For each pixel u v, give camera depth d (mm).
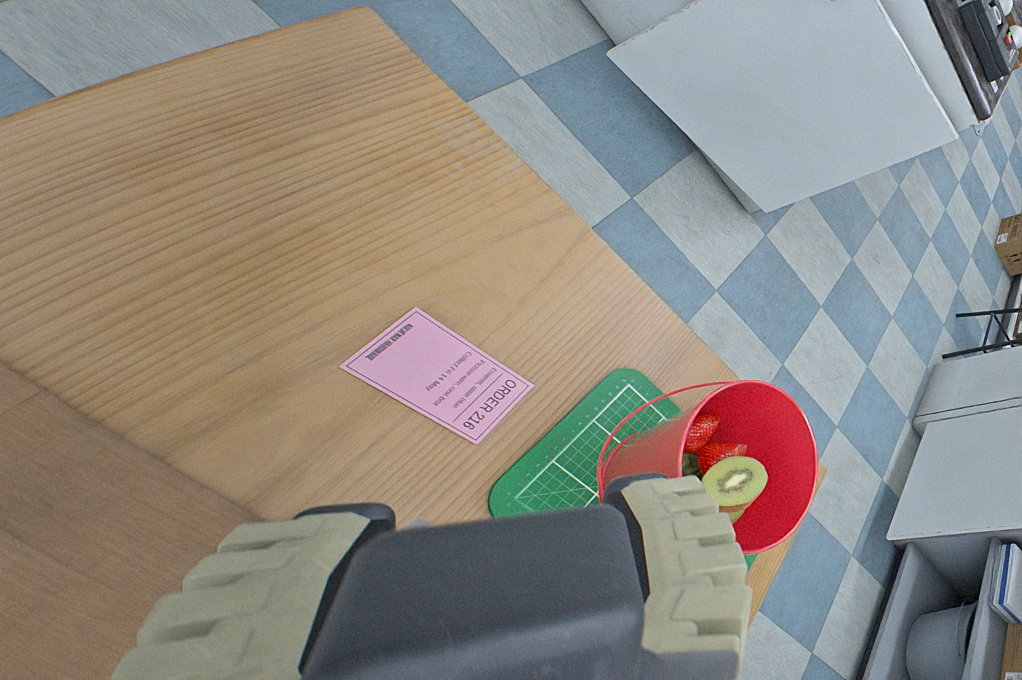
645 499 152
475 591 63
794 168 1711
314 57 506
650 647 107
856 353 2266
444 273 544
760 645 1671
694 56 1486
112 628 375
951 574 2318
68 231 391
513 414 565
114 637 375
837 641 1916
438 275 541
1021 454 2063
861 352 2294
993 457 2111
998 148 4082
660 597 119
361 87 526
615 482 158
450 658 56
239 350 440
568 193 1461
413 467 502
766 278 1942
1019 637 1976
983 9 1501
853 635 1981
